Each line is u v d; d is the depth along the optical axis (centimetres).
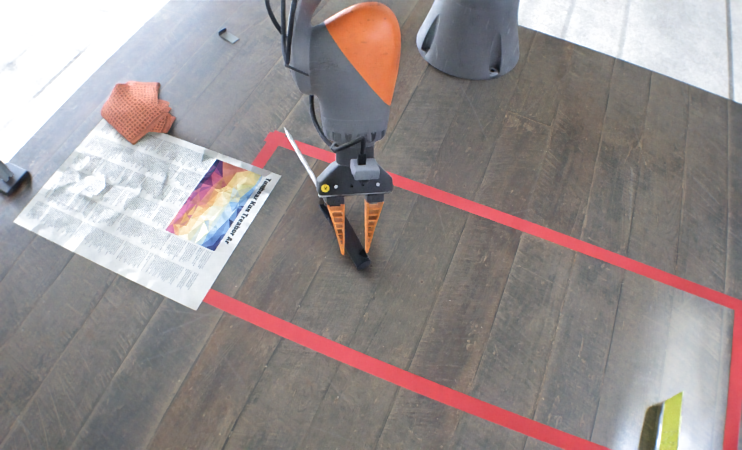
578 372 79.3
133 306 81.9
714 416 75.8
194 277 85.0
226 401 74.9
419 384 77.6
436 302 84.7
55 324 79.4
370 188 82.2
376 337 81.2
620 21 260.7
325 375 77.7
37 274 83.8
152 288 83.6
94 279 84.0
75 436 70.7
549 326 83.2
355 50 69.2
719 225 95.2
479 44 106.3
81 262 85.5
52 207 90.9
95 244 87.4
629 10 266.9
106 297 82.4
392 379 77.8
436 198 95.3
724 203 98.1
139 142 99.5
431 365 79.2
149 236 88.7
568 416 75.6
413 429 74.1
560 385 78.1
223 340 79.8
